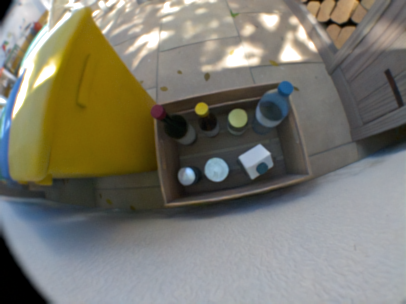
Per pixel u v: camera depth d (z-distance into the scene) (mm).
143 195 568
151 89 687
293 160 499
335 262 93
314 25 672
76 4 652
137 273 118
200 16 813
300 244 158
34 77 112
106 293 58
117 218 394
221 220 347
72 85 174
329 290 59
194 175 468
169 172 459
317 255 119
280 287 88
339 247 115
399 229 72
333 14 536
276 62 707
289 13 827
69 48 144
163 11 855
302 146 418
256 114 494
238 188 490
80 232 205
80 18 155
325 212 230
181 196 504
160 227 325
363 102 501
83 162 192
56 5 461
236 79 691
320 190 385
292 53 732
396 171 226
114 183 577
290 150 513
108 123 289
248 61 720
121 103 359
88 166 207
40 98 104
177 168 545
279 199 432
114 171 303
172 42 759
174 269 141
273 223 262
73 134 174
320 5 588
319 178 553
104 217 387
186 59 725
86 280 61
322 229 175
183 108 514
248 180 578
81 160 187
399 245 52
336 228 160
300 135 422
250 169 382
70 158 160
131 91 425
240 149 608
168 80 696
